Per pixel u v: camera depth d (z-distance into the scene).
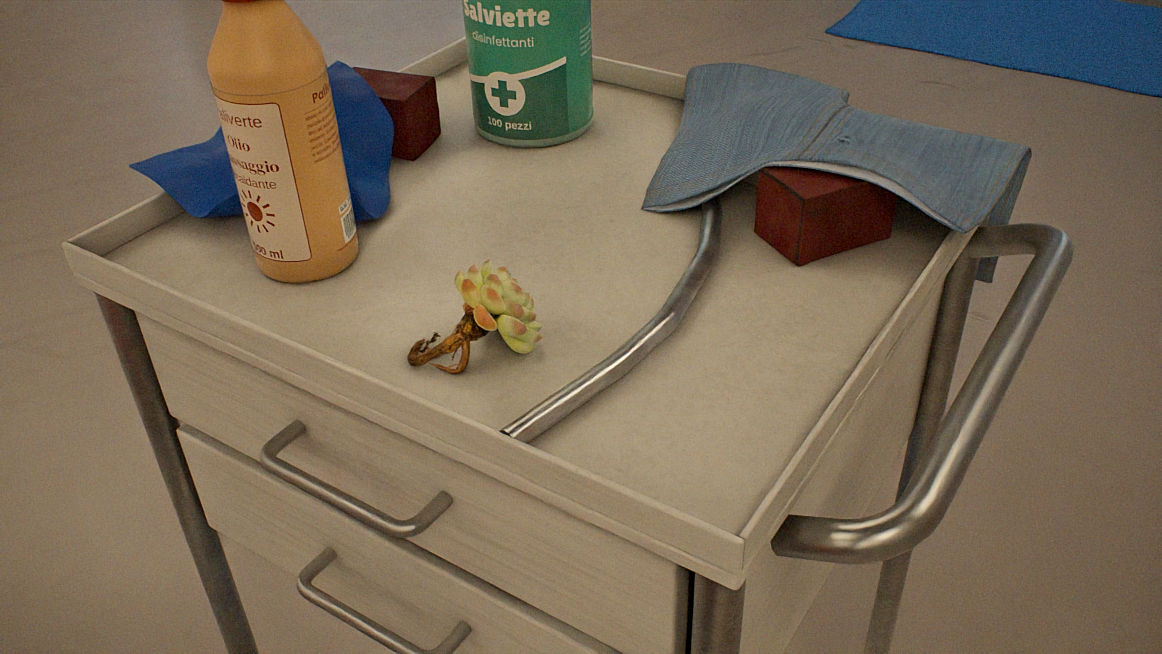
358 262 0.697
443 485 0.596
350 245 0.685
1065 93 2.827
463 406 0.573
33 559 1.573
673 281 0.667
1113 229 2.251
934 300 0.806
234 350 0.628
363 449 0.626
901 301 0.642
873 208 0.678
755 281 0.665
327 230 0.661
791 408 0.563
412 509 0.631
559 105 0.809
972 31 3.202
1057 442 1.715
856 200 0.667
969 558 1.522
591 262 0.689
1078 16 3.279
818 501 0.674
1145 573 1.490
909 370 0.807
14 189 2.551
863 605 1.459
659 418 0.560
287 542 0.759
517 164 0.806
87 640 1.449
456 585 0.649
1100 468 1.664
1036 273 0.653
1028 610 1.444
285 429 0.646
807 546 0.508
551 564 0.575
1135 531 1.554
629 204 0.750
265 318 0.647
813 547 0.506
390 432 0.599
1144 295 2.047
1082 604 1.449
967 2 3.412
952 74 2.954
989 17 3.295
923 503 0.497
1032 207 2.337
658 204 0.736
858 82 2.927
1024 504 1.605
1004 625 1.424
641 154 0.814
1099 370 1.863
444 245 0.712
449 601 0.665
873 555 0.492
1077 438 1.722
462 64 0.975
